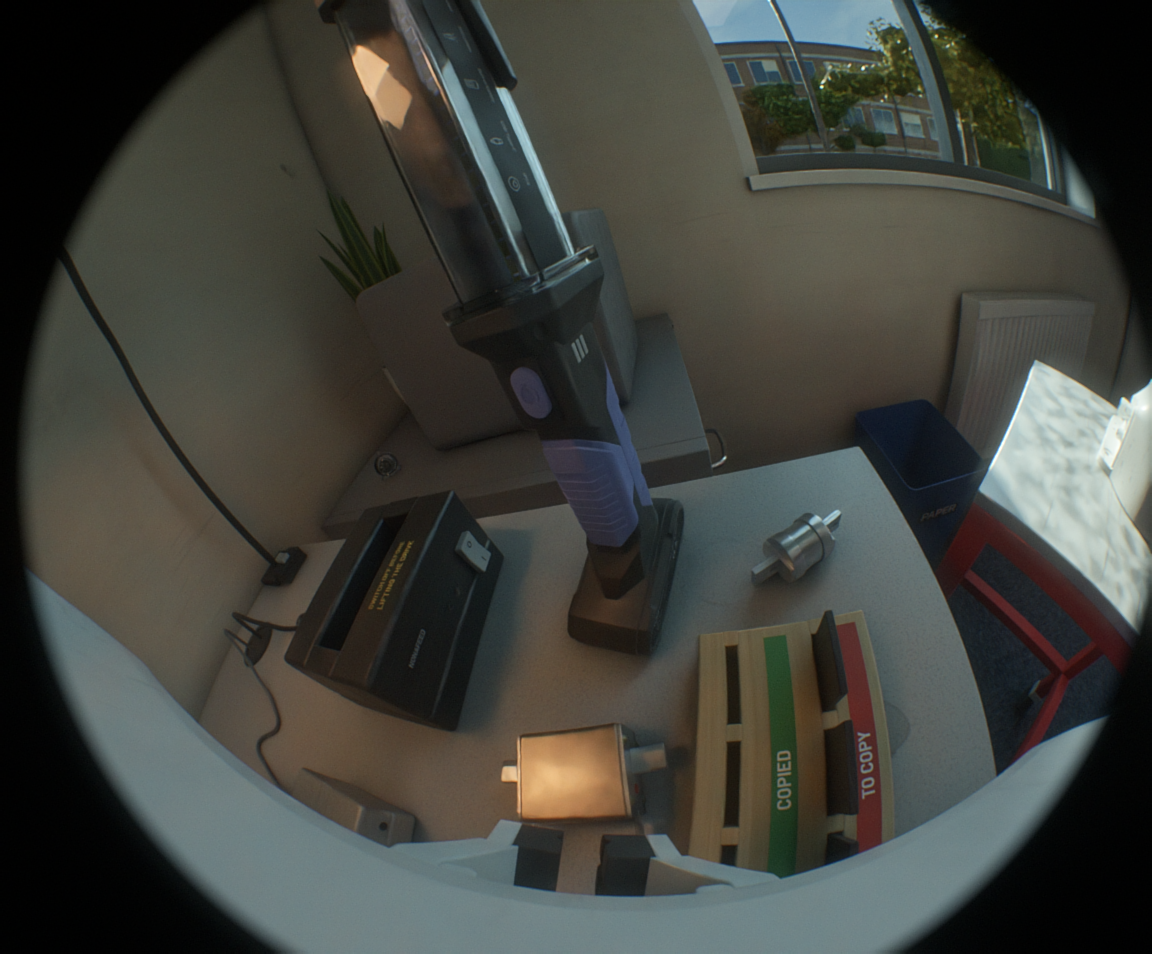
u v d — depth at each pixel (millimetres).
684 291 696
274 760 164
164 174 153
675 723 148
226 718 203
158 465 251
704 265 653
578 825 118
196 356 313
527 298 96
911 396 750
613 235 635
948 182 358
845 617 135
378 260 553
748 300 687
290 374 498
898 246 520
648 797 122
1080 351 355
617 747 124
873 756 84
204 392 331
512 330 101
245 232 366
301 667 148
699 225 600
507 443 484
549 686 184
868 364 724
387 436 732
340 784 130
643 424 408
